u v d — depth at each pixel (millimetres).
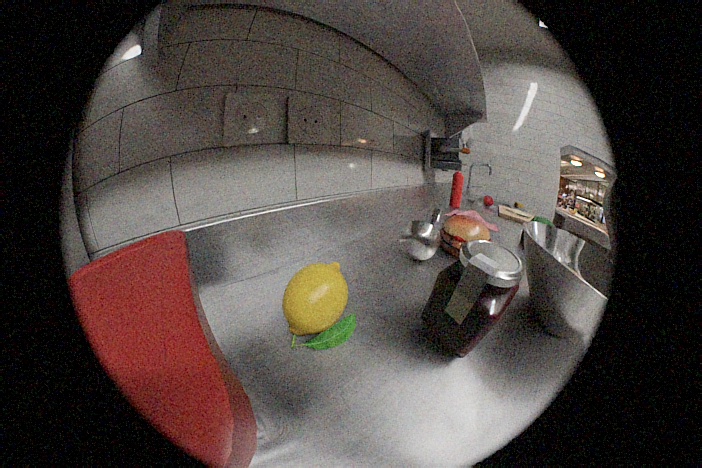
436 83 366
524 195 719
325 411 58
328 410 59
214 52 98
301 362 103
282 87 194
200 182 163
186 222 158
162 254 51
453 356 88
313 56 200
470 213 459
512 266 69
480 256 90
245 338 117
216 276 178
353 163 334
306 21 152
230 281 194
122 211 75
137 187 92
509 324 89
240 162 195
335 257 282
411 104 436
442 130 686
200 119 135
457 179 596
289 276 227
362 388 79
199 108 128
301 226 257
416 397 61
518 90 437
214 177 175
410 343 117
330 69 231
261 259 223
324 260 273
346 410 60
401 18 127
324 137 261
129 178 78
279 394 68
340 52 227
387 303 175
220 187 184
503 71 454
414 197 506
